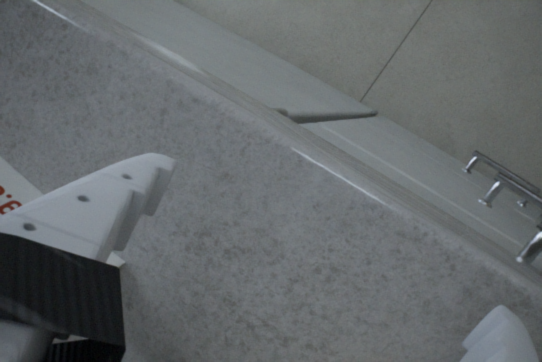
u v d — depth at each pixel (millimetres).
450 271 166
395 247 170
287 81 548
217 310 193
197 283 194
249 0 1033
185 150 187
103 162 198
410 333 173
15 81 205
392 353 176
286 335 187
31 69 202
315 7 997
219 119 181
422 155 566
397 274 171
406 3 946
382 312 175
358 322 178
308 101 469
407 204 173
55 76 199
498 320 88
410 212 169
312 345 184
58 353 65
